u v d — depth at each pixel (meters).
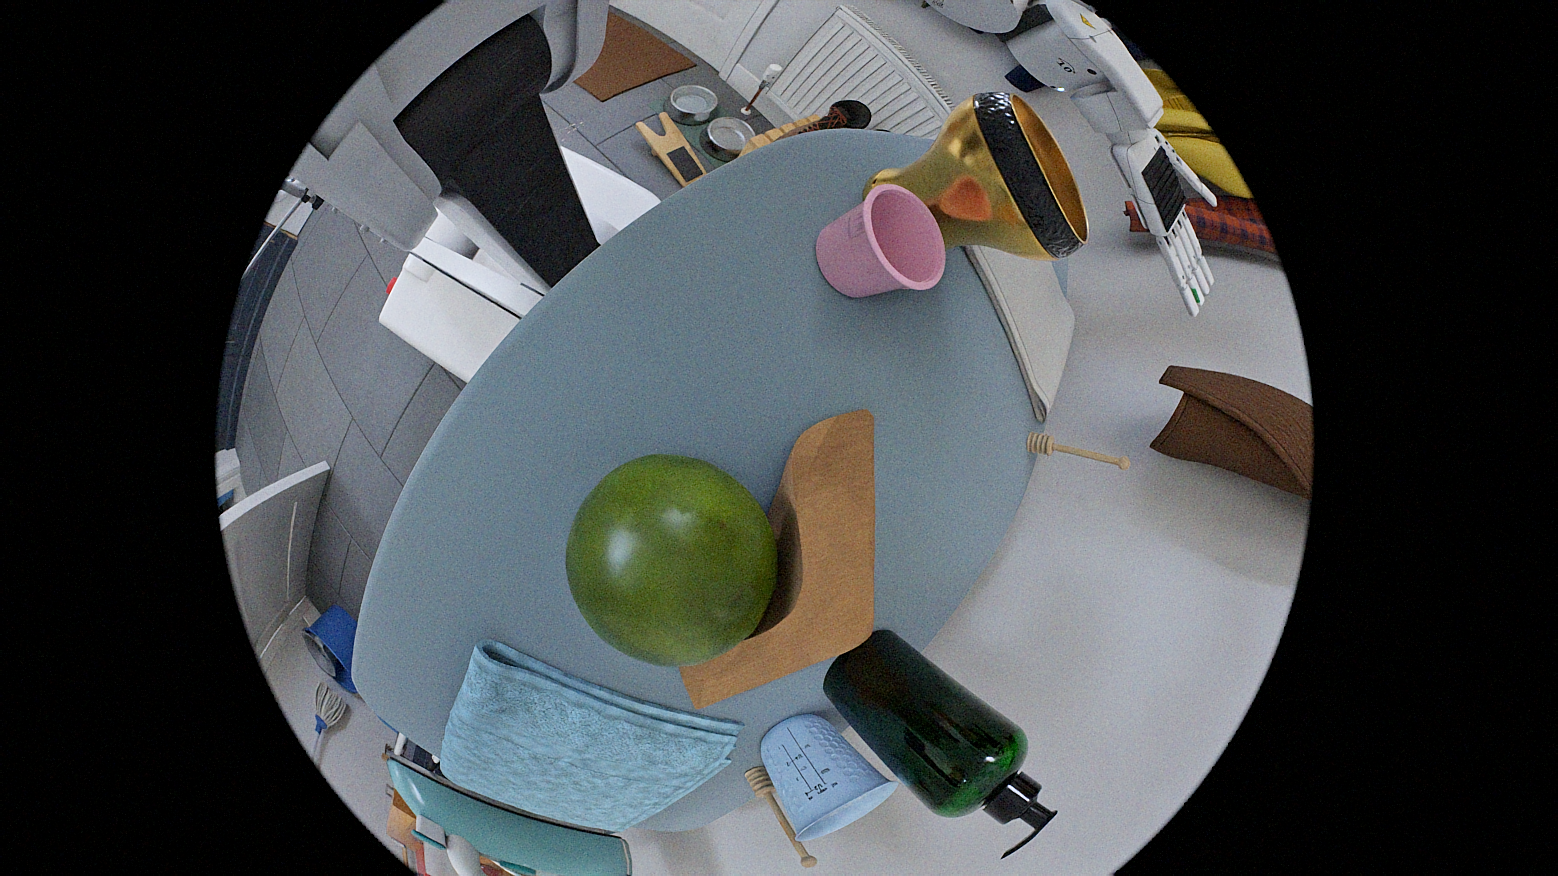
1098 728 0.119
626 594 0.074
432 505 0.101
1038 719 0.176
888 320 0.176
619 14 0.488
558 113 0.626
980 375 0.218
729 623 0.085
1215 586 0.085
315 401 0.415
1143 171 0.069
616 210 0.522
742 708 0.186
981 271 0.199
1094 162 0.323
